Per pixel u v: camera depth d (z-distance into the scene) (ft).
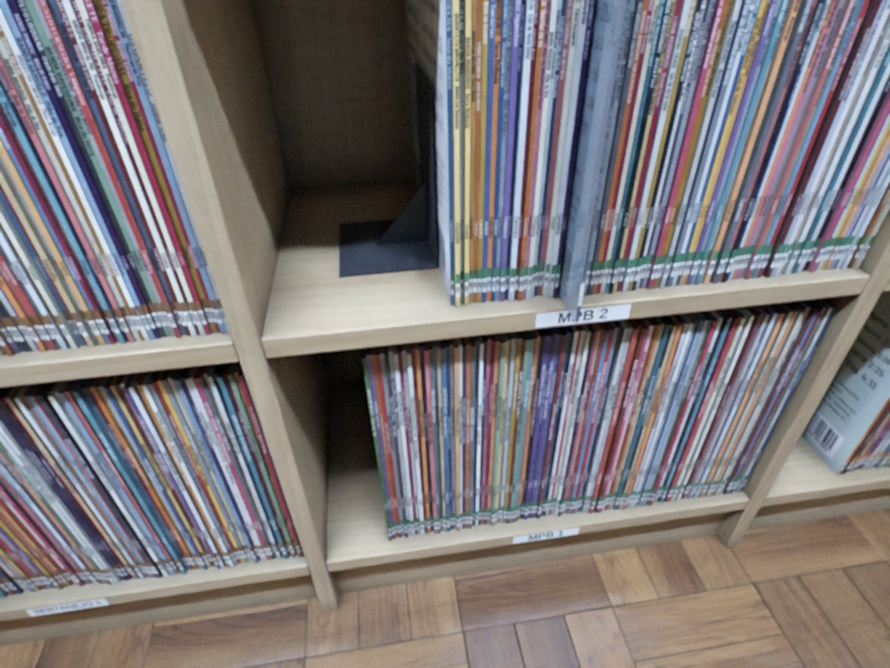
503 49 1.205
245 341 1.490
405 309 1.600
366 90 2.180
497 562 2.543
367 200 2.244
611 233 1.522
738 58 1.279
